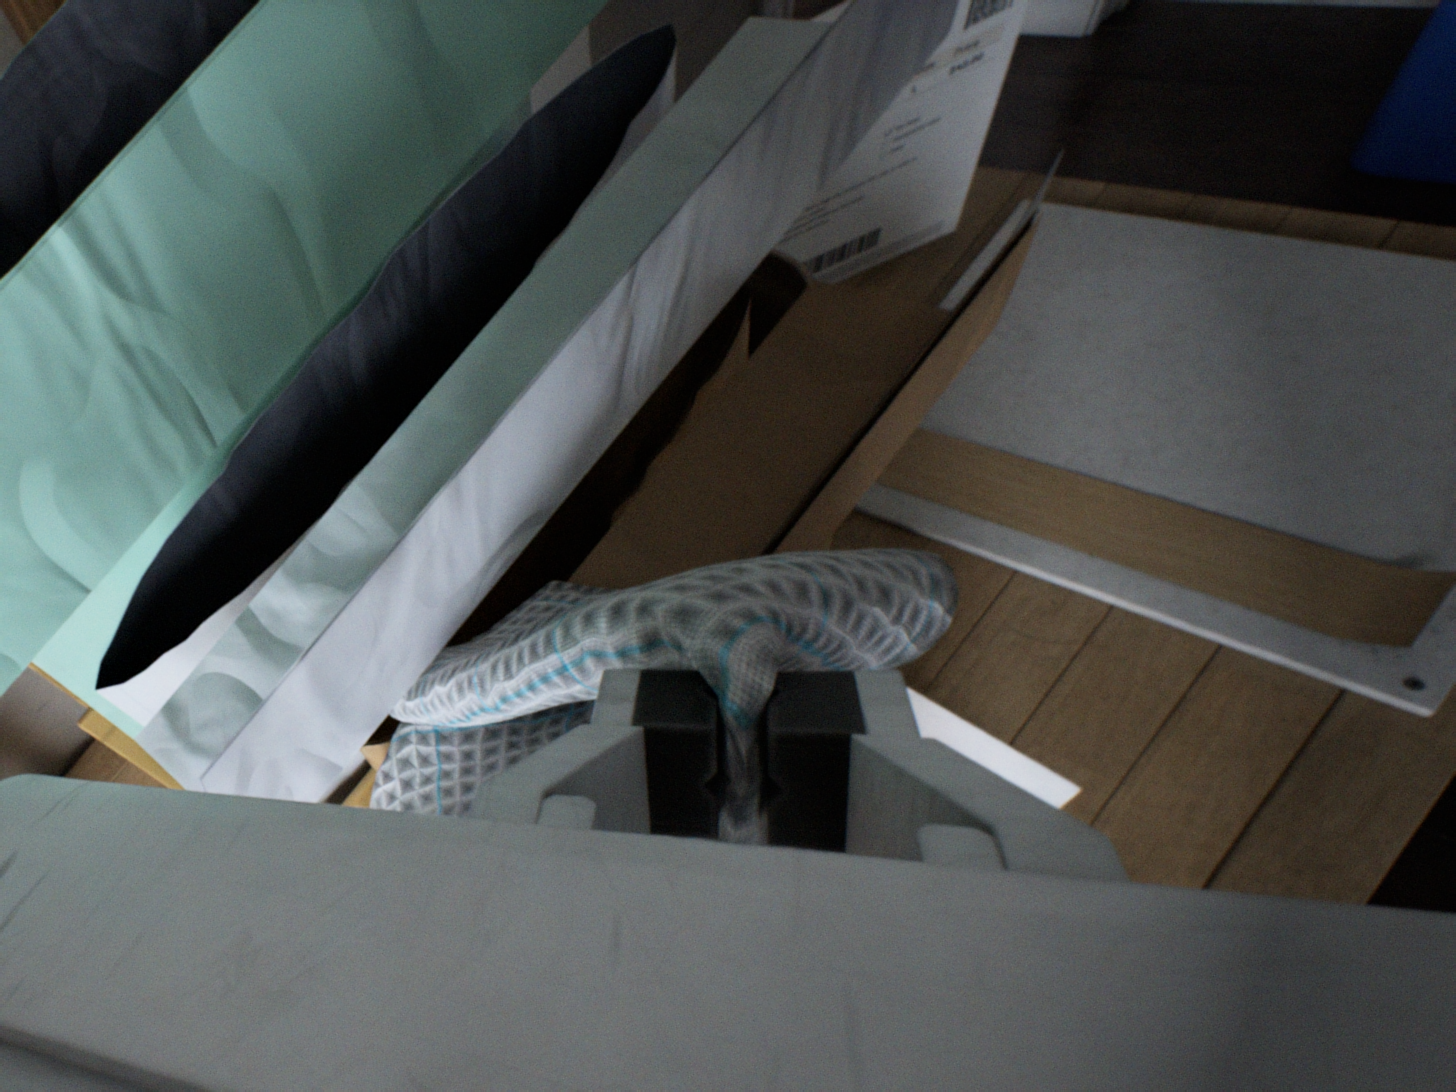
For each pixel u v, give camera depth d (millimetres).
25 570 152
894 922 67
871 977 63
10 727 693
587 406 221
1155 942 60
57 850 104
